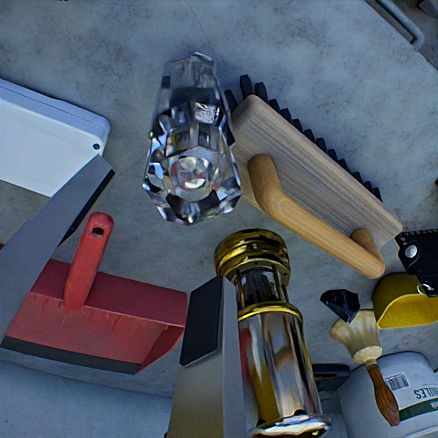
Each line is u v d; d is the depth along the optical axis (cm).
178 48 25.6
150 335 46.6
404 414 56.7
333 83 30.1
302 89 29.9
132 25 23.7
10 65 22.7
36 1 20.5
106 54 24.5
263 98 27.5
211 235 38.1
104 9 22.4
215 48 26.2
